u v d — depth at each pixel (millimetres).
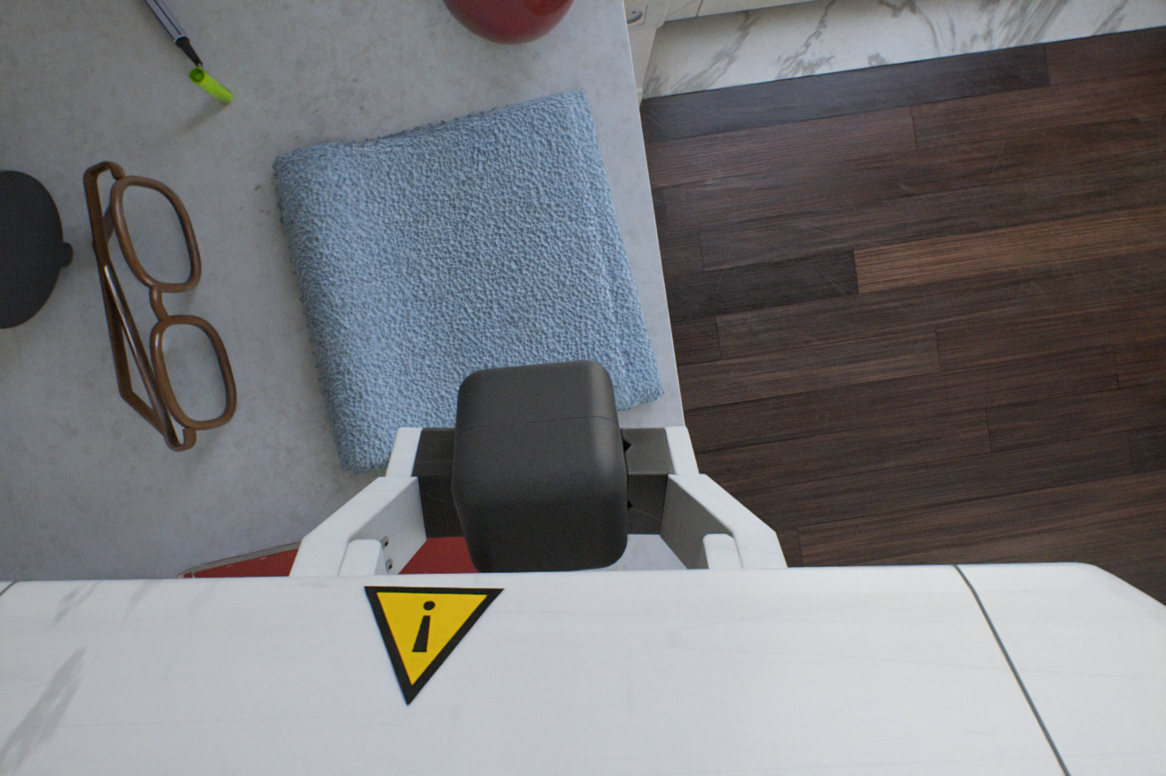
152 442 355
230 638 99
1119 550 1155
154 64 351
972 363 1140
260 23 352
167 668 95
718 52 1115
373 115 355
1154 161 1142
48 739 87
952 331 1138
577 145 347
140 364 326
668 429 154
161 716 90
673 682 96
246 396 356
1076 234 1141
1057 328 1143
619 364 350
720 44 1115
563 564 138
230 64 352
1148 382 1150
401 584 108
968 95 1130
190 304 354
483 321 349
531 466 124
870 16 1121
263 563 338
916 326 1136
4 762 84
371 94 355
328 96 354
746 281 1126
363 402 332
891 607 107
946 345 1138
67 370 353
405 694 93
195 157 353
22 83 349
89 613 101
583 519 129
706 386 1128
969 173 1133
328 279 332
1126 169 1141
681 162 1119
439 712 91
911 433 1140
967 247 1136
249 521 358
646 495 146
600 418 132
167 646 97
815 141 1124
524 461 125
